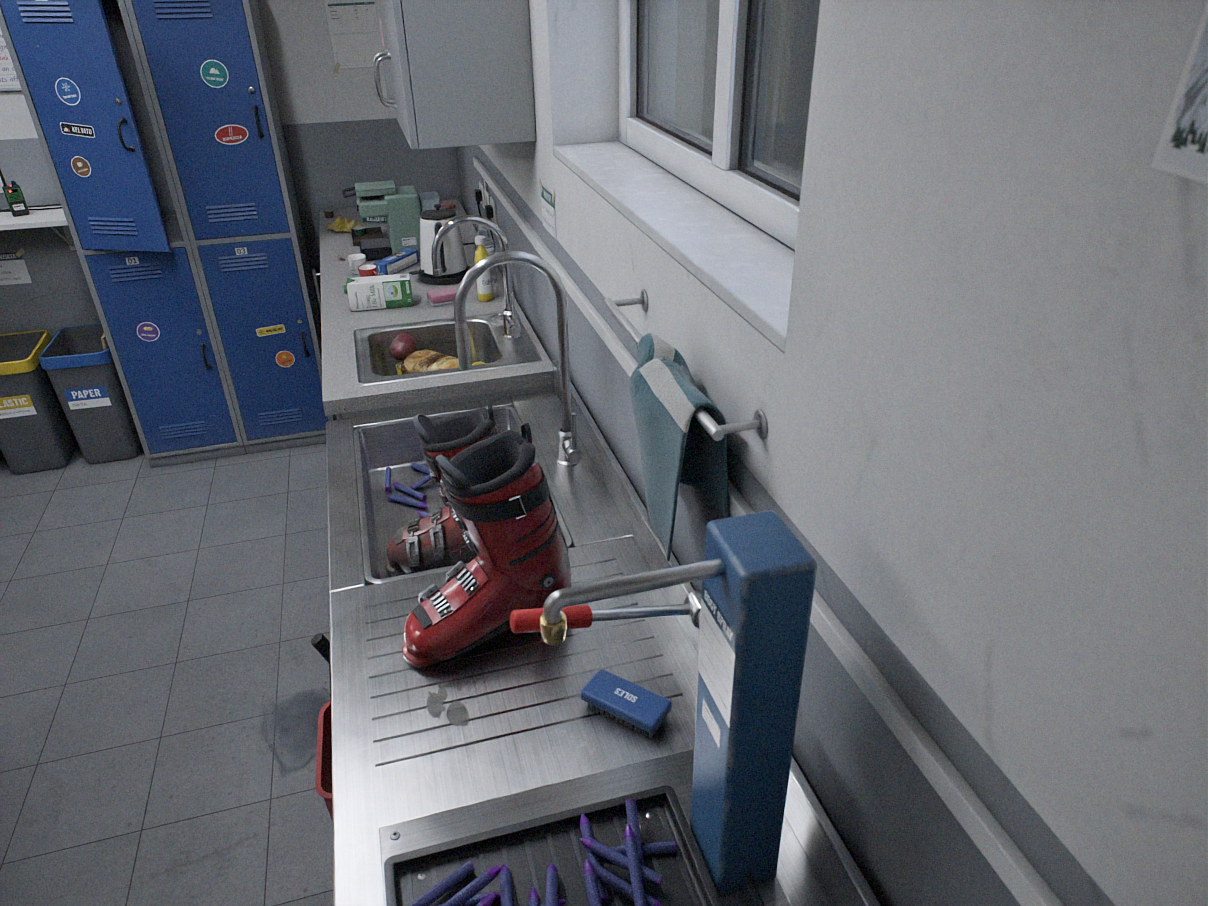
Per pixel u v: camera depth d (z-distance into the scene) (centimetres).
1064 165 58.4
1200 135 48.9
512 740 127.9
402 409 223.2
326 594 291.5
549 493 138.9
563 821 113.2
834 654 101.9
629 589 83.2
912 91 72.6
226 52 300.3
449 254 286.7
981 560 73.1
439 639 137.6
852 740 100.9
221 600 289.9
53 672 262.7
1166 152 51.0
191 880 203.3
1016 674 71.1
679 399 116.9
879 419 84.9
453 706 133.7
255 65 304.7
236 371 354.3
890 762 93.2
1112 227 55.5
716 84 147.5
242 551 313.3
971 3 64.6
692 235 137.6
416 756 125.7
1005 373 66.9
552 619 82.4
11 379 342.4
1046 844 70.9
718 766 97.4
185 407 355.8
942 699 81.9
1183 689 55.8
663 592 156.4
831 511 97.3
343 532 174.3
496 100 210.4
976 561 73.8
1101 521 60.0
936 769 81.9
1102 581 60.8
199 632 276.5
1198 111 48.8
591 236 180.3
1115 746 62.1
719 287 118.5
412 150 375.9
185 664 264.3
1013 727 72.6
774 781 97.5
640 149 190.8
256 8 323.7
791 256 127.5
